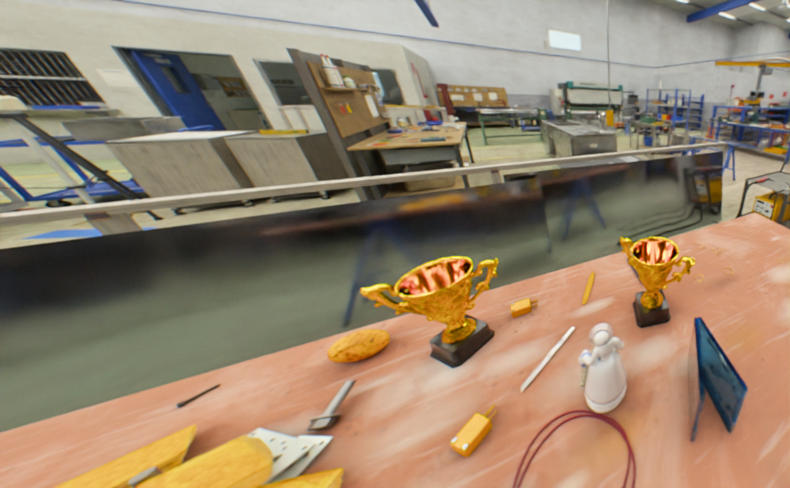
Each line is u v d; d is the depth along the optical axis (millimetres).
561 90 8658
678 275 557
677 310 651
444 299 441
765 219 1177
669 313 632
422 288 480
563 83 8474
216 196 854
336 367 487
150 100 3620
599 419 425
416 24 6832
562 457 379
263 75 4086
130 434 384
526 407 437
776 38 13191
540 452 383
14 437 376
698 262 846
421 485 347
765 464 381
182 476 306
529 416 425
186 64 4264
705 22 12223
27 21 3022
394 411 424
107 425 393
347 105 2113
